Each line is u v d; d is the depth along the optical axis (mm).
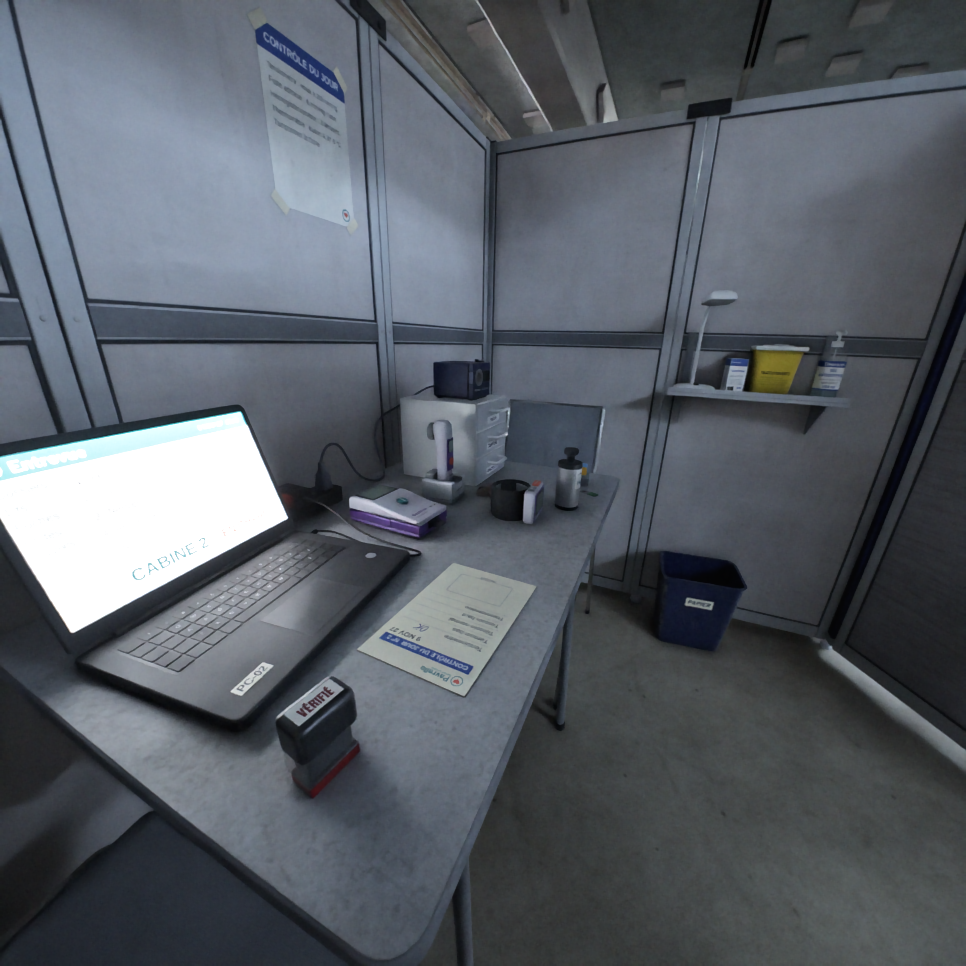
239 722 340
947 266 1059
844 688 1322
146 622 454
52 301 483
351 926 229
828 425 1288
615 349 1481
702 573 1570
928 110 980
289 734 273
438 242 1237
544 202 1420
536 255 1488
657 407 1480
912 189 1040
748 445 1402
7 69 410
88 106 481
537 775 1044
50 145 457
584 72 3858
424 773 318
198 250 630
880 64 4194
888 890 807
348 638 463
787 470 1377
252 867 255
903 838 898
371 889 246
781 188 1151
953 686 1098
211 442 573
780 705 1258
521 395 1688
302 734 273
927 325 1114
